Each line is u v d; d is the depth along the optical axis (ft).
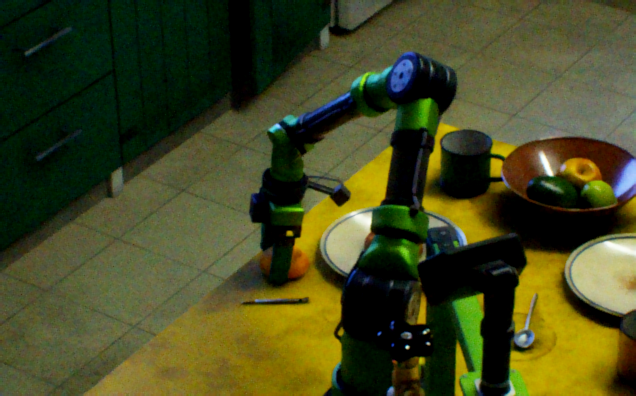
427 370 7.092
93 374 12.551
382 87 8.135
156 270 13.606
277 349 8.726
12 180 13.210
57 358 12.711
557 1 17.310
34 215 13.549
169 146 15.019
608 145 9.815
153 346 8.761
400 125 7.944
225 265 13.648
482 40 16.658
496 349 5.850
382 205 7.850
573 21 16.952
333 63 16.327
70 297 13.329
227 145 15.138
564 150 9.877
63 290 13.406
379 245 7.759
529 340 8.742
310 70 16.222
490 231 9.562
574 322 8.872
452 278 5.776
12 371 12.594
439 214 9.578
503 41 16.635
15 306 13.245
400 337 6.380
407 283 7.683
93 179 14.039
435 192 9.895
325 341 8.773
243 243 13.895
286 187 8.931
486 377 5.927
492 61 16.312
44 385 12.456
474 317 6.331
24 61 12.934
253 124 15.426
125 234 14.026
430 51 16.492
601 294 9.036
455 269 5.785
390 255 7.728
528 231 9.554
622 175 9.712
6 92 12.867
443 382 7.084
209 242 13.914
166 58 14.388
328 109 8.543
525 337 8.764
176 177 14.722
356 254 9.371
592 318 8.898
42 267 13.663
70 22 13.243
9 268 13.659
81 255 13.791
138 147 14.420
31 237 13.813
